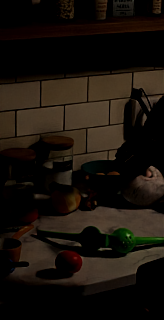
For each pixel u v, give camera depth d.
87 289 1.807
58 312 1.826
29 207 2.120
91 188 2.416
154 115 2.103
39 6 2.278
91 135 2.466
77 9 2.340
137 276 1.709
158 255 1.960
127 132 2.529
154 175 2.240
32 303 1.743
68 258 1.820
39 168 2.406
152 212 2.236
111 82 2.452
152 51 2.496
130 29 2.182
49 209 2.241
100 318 1.901
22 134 2.348
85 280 1.820
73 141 2.331
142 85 2.511
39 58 2.310
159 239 2.001
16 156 2.242
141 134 2.140
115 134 2.509
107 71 2.435
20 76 2.296
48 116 2.375
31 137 2.365
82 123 2.439
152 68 2.513
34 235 2.062
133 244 1.943
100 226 2.130
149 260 1.931
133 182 2.228
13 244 1.935
